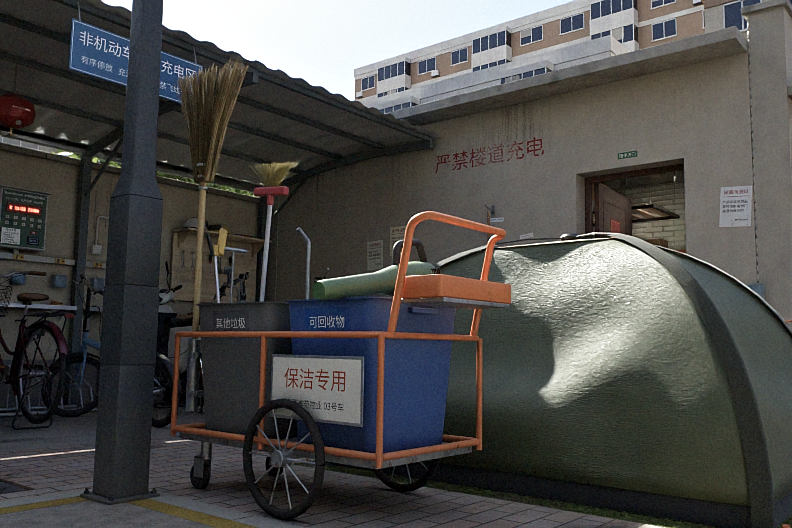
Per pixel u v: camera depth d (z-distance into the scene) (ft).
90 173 22.060
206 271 25.324
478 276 11.440
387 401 7.958
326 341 8.272
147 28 9.553
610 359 9.261
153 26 9.625
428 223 22.763
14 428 15.565
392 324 7.593
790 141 16.505
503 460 9.663
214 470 11.030
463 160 22.131
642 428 8.690
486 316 10.925
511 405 9.752
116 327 9.012
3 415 18.042
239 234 26.050
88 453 12.500
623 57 18.105
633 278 9.664
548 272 10.819
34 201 20.553
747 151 16.963
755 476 7.714
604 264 10.175
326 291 7.823
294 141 23.468
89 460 11.765
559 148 20.094
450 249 22.127
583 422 9.137
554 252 10.971
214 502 8.806
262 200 27.319
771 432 8.207
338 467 11.434
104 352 9.136
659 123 18.363
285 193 10.953
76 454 12.367
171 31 15.344
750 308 11.022
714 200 17.330
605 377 9.187
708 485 8.041
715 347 8.381
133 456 8.945
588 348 9.631
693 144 17.772
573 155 19.802
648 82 18.649
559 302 10.326
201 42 15.968
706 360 8.416
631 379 8.953
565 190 19.854
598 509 8.717
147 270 9.242
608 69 18.403
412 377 8.272
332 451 7.754
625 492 8.640
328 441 8.207
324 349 8.290
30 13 14.718
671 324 8.897
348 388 7.681
